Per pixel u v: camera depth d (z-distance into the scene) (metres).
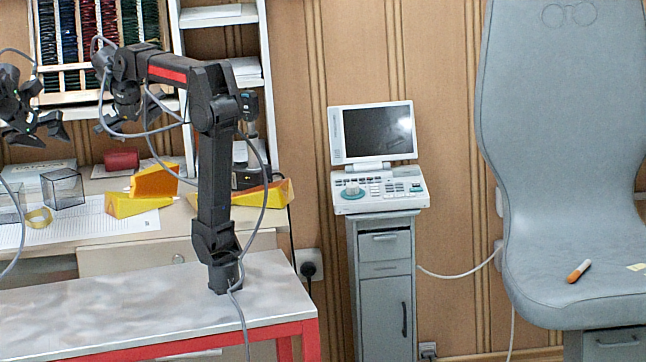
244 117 2.752
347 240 3.127
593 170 3.012
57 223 2.655
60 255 2.553
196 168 2.925
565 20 2.908
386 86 3.140
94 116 2.861
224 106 2.121
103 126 2.219
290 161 3.178
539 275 2.767
